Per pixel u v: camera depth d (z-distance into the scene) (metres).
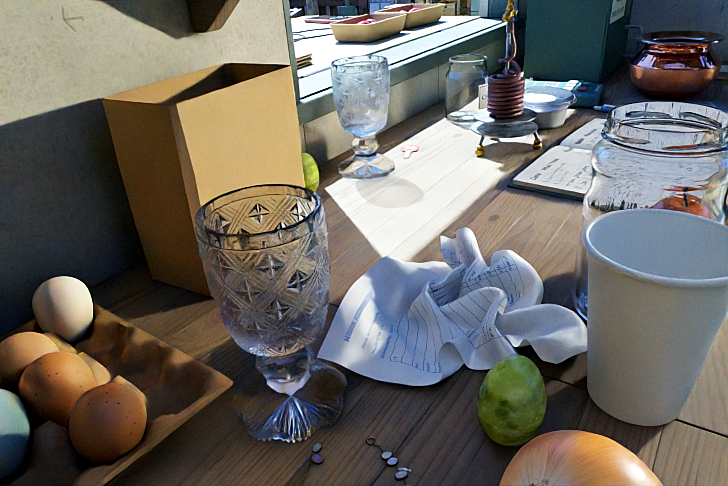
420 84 1.021
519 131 0.788
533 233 0.587
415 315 0.454
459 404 0.379
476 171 0.753
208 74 0.570
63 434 0.343
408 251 0.571
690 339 0.308
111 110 0.470
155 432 0.347
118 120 0.470
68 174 0.511
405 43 1.144
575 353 0.376
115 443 0.321
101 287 0.550
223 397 0.401
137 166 0.481
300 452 0.352
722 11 1.205
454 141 0.871
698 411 0.359
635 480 0.234
